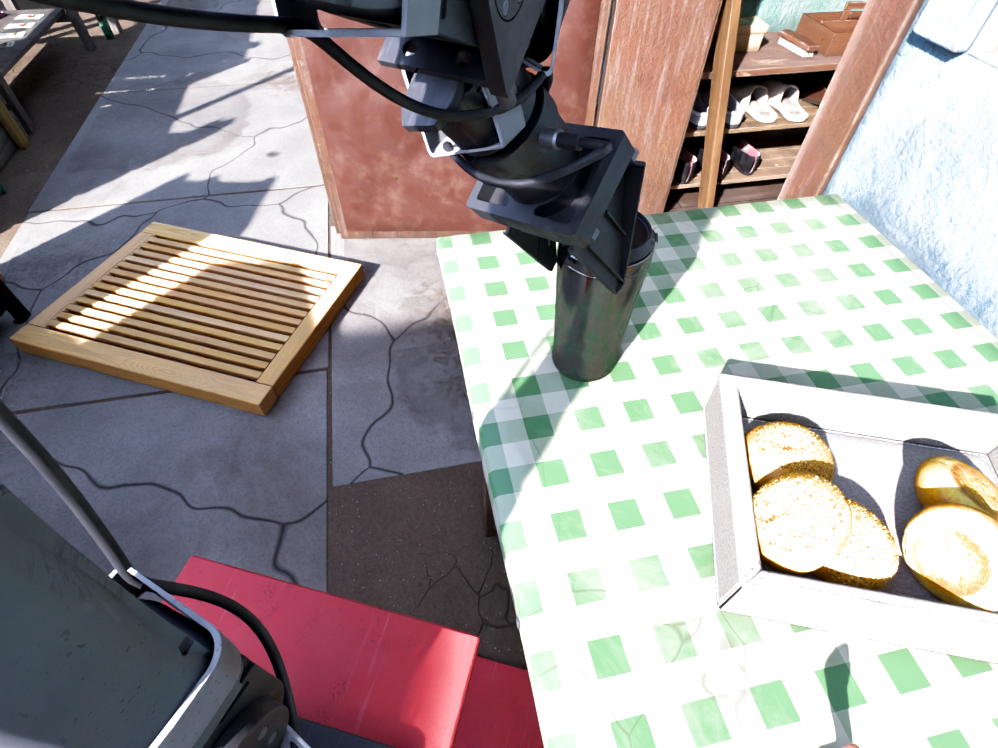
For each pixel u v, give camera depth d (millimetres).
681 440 497
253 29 184
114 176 2172
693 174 2001
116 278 1685
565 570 418
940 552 378
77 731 152
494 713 984
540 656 378
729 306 617
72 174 2177
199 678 195
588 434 500
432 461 1340
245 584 392
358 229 1886
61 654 138
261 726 230
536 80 286
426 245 1910
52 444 1354
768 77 2079
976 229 618
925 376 553
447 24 201
